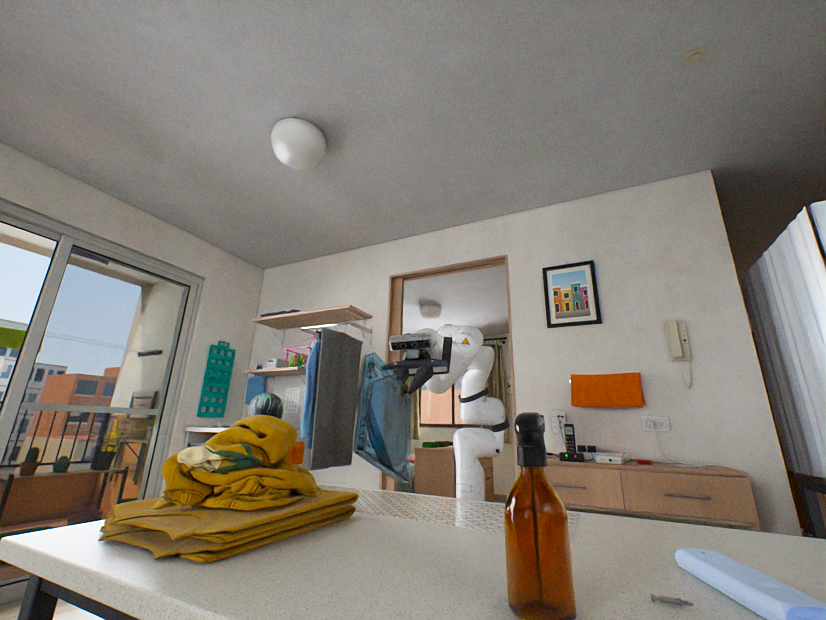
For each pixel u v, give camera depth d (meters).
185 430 2.787
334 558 0.506
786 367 1.816
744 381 1.807
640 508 1.575
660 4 1.322
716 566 0.447
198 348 2.969
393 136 1.954
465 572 0.469
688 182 2.164
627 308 2.125
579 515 0.807
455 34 1.441
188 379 2.870
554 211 2.484
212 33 1.462
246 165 2.203
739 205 2.456
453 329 1.141
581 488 1.689
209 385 2.998
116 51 1.543
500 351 5.616
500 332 5.789
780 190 2.297
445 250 2.784
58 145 2.083
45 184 2.221
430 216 2.680
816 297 1.519
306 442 2.797
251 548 0.530
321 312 2.801
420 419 6.142
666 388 1.939
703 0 1.306
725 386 1.834
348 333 2.978
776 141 1.918
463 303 4.506
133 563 0.469
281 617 0.347
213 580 0.425
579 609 0.379
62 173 2.301
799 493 3.898
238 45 1.505
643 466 1.625
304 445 2.687
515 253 2.526
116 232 2.533
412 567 0.481
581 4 1.329
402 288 2.929
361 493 1.003
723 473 1.503
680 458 1.834
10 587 1.946
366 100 1.743
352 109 1.794
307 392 2.337
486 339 5.754
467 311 4.807
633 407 1.980
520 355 2.322
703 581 0.461
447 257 2.759
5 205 2.079
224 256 3.277
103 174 2.318
